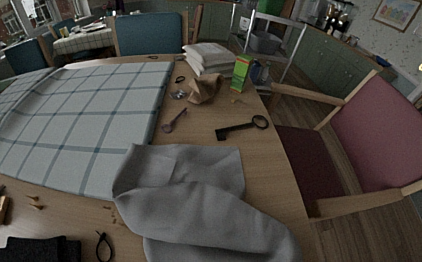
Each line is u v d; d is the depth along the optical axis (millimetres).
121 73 447
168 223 170
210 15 2394
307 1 2222
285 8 2776
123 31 616
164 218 174
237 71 364
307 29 2019
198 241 159
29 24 848
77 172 217
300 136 683
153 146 269
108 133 279
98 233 162
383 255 531
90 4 1598
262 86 1388
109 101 344
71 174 212
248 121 339
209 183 224
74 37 928
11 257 86
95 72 454
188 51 453
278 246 156
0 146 211
